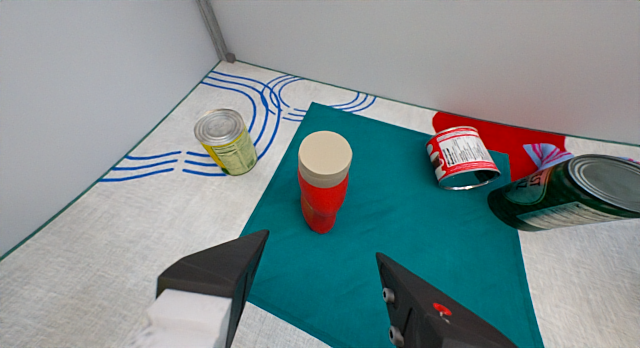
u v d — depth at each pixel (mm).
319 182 198
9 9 270
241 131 311
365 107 478
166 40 417
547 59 351
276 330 276
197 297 71
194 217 348
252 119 458
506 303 296
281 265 312
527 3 311
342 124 451
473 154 323
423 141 428
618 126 405
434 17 346
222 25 495
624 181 265
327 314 283
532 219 313
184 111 468
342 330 276
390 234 335
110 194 370
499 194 346
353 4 367
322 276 305
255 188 375
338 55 449
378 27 381
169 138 430
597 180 266
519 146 423
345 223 343
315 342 271
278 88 509
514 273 313
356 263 313
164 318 65
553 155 397
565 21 317
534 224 318
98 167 378
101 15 329
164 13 402
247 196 367
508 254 325
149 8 379
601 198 253
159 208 356
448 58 385
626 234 346
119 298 296
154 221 346
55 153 328
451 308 87
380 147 420
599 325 293
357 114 466
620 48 328
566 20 316
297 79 526
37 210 335
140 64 387
